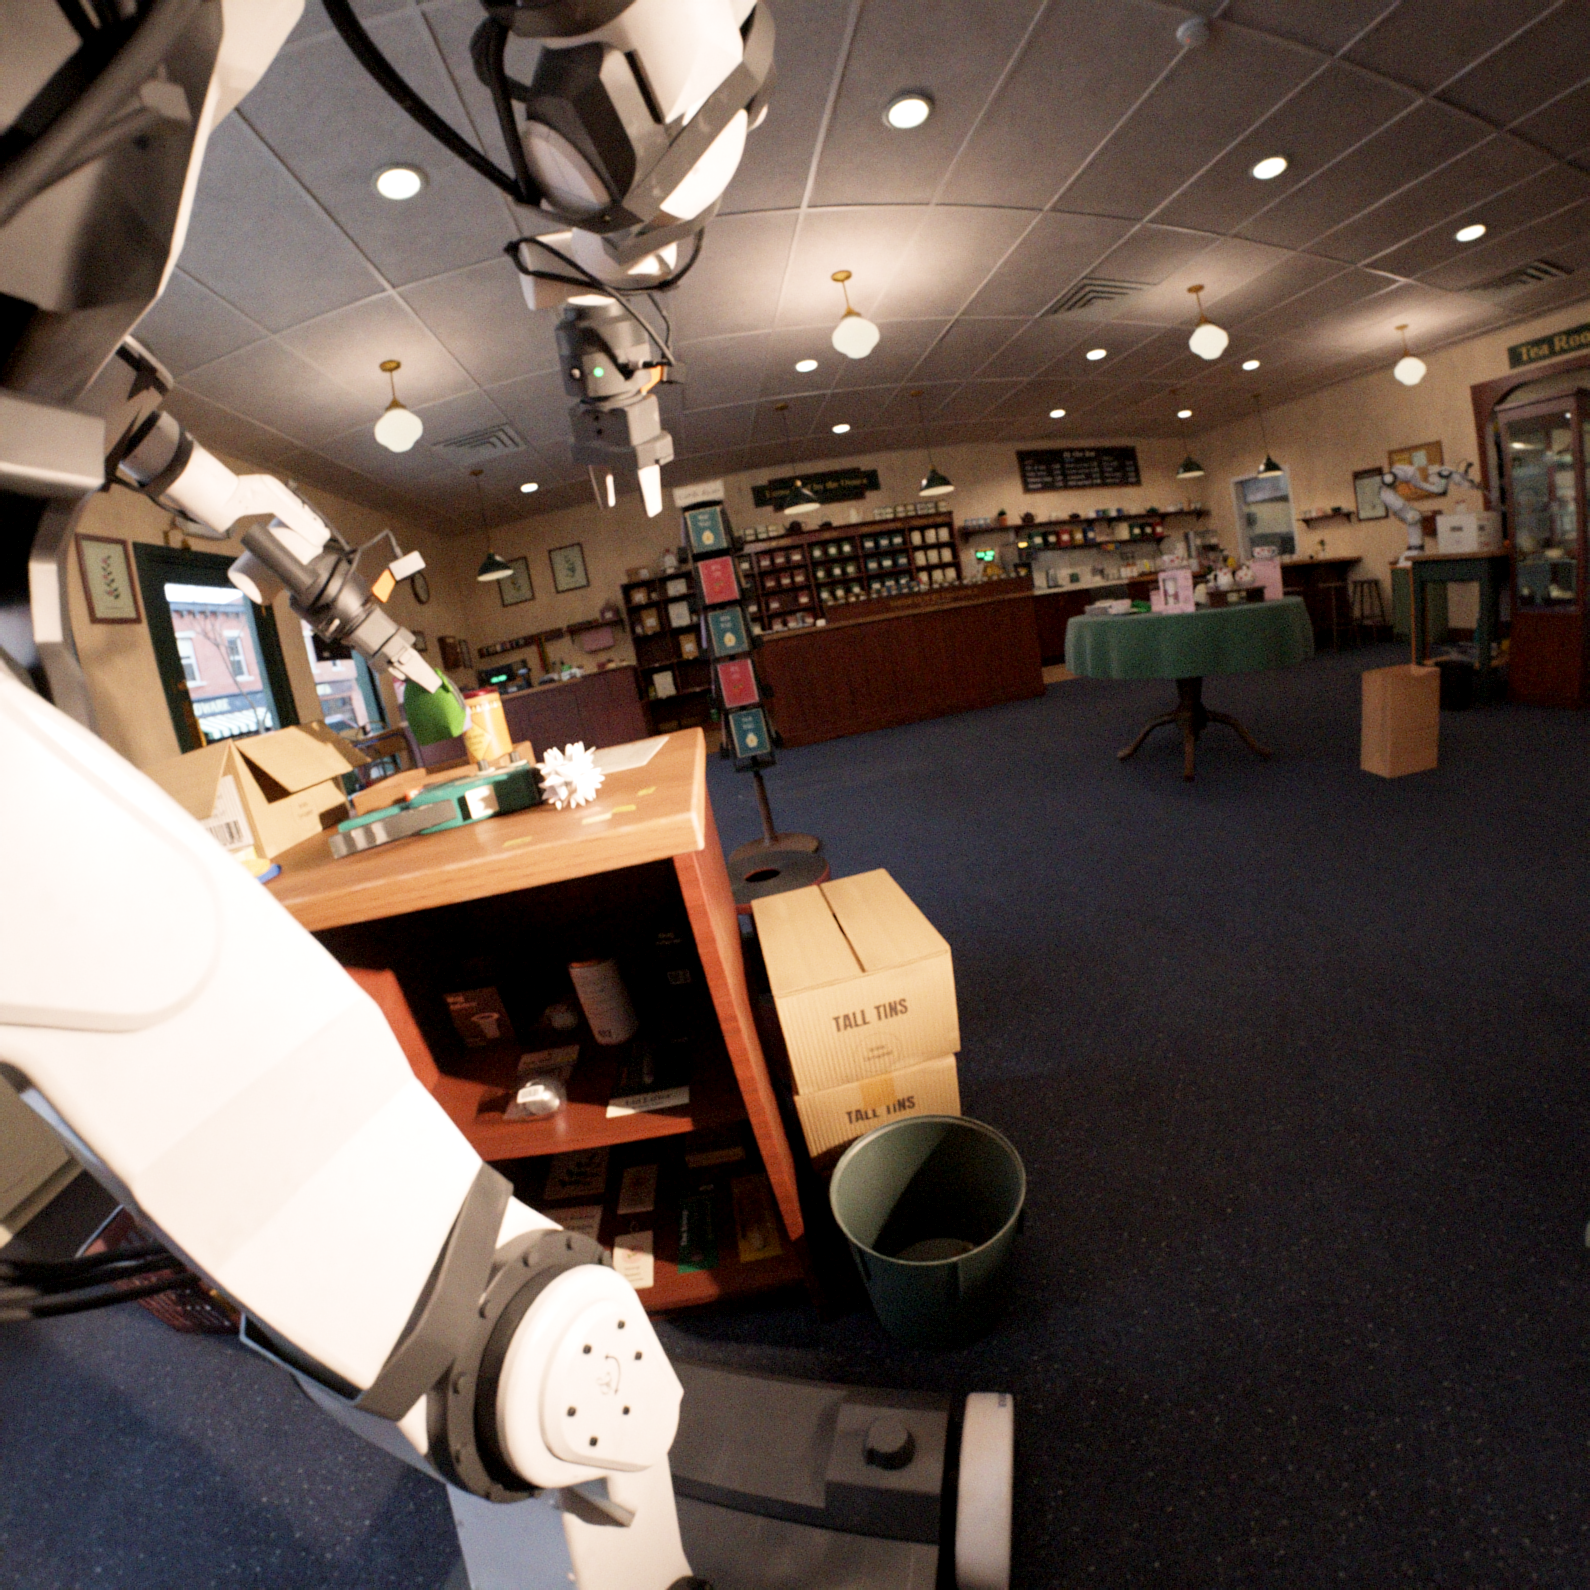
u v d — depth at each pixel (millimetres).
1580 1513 231
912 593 4910
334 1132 178
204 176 1059
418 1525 446
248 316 1732
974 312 3386
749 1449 441
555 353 3010
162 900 120
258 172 1137
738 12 182
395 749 3929
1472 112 1215
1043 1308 677
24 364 99
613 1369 230
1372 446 4710
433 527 5640
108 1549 340
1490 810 1539
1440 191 1698
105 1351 595
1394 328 3286
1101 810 2449
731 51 189
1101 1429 497
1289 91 1328
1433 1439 344
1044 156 1857
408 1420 165
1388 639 5051
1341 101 1322
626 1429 223
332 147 1173
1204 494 7390
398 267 1850
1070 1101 1054
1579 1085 621
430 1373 176
